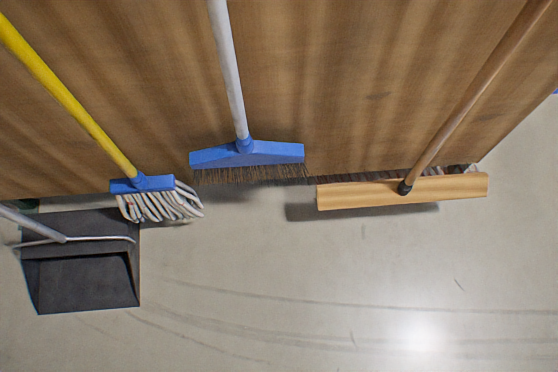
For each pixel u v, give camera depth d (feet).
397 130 4.070
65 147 3.845
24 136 3.601
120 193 4.113
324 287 5.245
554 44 3.006
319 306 5.195
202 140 3.934
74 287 5.220
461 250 5.352
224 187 5.520
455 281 5.268
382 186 4.551
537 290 5.248
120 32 2.544
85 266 5.278
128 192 4.105
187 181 4.848
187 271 5.281
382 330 5.136
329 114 3.674
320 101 3.463
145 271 5.279
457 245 5.366
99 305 5.179
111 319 5.151
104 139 3.165
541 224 5.429
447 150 4.623
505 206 5.479
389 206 5.473
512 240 5.383
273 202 5.479
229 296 5.217
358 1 2.467
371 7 2.521
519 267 5.309
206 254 5.328
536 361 5.065
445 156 4.778
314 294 5.226
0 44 2.556
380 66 3.080
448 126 3.221
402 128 4.039
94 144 3.836
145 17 2.448
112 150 3.327
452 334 5.129
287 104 3.464
